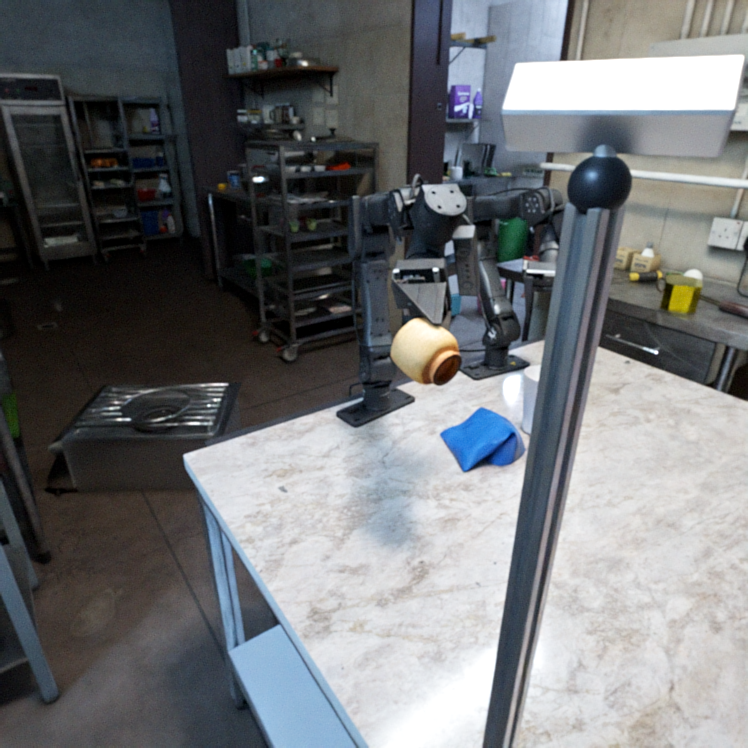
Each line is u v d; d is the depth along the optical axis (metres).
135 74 5.555
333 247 3.572
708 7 1.642
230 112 4.393
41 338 3.622
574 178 0.243
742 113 1.586
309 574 0.791
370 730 0.591
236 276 4.270
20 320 3.934
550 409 0.297
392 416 1.203
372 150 3.206
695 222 1.845
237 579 1.755
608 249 0.254
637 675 0.650
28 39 4.984
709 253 1.833
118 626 1.593
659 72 0.217
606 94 0.222
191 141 4.305
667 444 1.103
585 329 0.266
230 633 1.244
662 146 0.226
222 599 1.192
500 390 1.317
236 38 4.222
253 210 3.203
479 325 3.859
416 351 0.690
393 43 2.835
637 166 1.958
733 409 1.234
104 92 5.459
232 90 4.342
